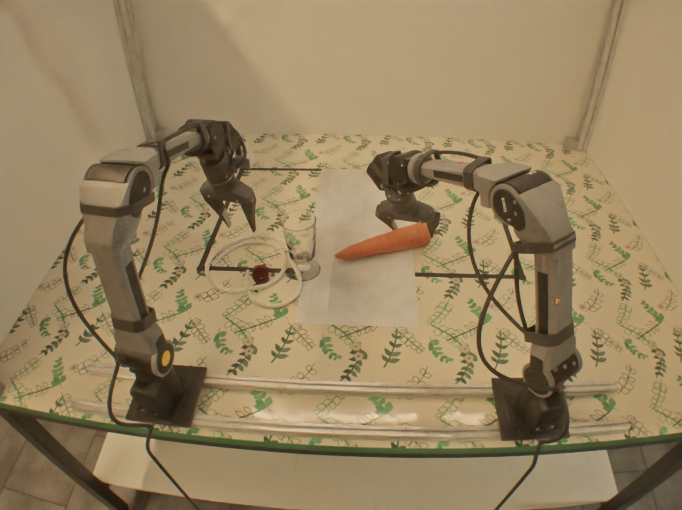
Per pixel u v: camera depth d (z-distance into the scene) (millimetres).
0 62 811
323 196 1292
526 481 1198
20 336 890
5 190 878
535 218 566
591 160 1480
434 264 1078
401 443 739
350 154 1476
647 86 1113
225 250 1101
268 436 748
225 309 969
